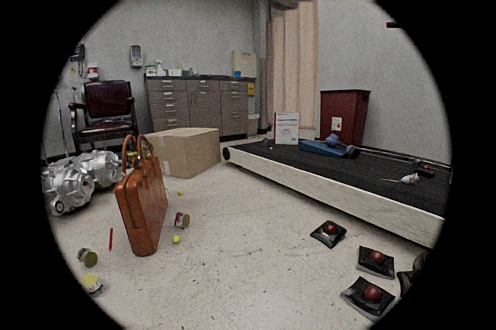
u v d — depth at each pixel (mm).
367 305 398
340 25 1712
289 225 795
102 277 519
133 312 420
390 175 855
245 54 2821
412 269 497
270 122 3385
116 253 633
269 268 580
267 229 774
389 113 1539
